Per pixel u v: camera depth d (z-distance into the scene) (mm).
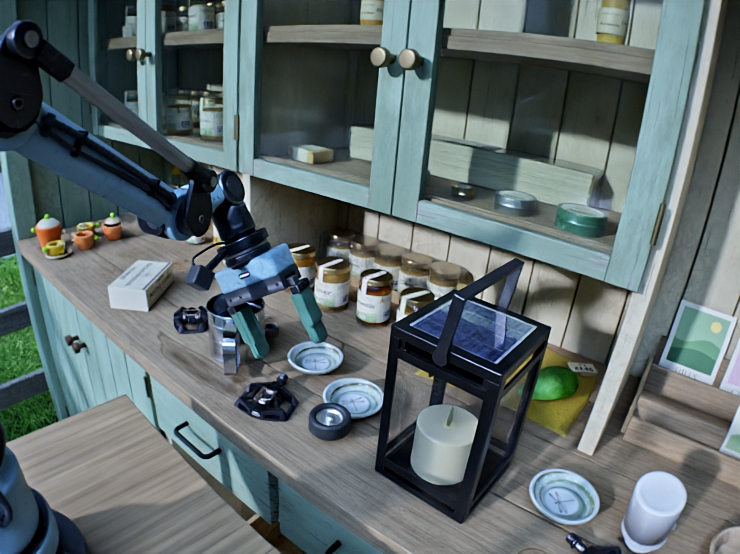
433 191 837
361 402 769
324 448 680
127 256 1241
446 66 966
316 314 631
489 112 939
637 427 702
